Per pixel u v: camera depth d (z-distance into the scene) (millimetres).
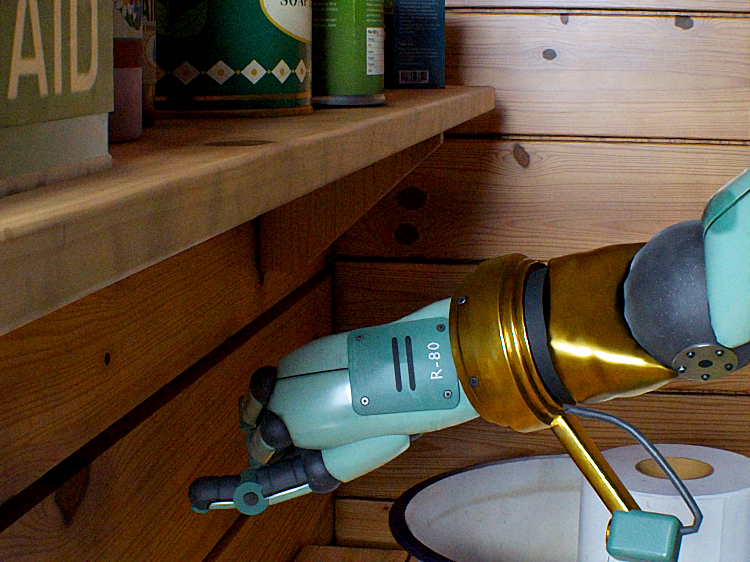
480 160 1364
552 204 1357
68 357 727
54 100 316
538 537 1160
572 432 528
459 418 537
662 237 493
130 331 822
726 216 456
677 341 481
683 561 722
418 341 534
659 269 484
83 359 748
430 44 1090
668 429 1368
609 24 1321
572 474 1171
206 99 615
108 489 789
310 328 1312
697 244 481
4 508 670
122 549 814
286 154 450
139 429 841
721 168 1321
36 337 685
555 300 508
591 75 1332
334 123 570
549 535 1163
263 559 1154
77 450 771
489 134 1360
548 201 1357
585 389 505
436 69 1096
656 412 1368
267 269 1108
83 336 748
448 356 531
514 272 518
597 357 495
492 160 1361
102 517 780
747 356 486
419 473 1421
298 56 638
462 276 1384
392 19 1072
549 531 1163
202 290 965
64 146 325
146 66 542
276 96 628
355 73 719
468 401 533
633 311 495
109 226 294
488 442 1403
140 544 846
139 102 465
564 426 529
